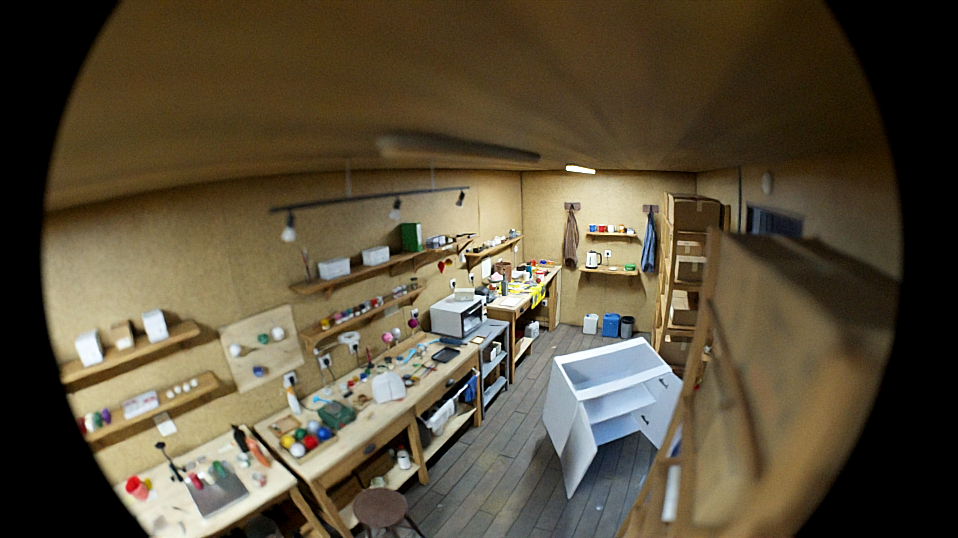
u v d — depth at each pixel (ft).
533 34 0.877
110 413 1.970
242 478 3.122
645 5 0.593
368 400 5.921
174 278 3.525
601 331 14.422
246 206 4.737
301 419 5.110
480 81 1.427
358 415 5.459
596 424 7.751
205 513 2.131
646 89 1.371
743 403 1.297
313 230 6.109
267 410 4.975
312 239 6.100
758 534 0.476
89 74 0.301
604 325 13.789
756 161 3.971
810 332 0.778
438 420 6.496
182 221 3.636
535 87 1.515
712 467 1.617
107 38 0.248
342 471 4.326
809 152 1.987
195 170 2.588
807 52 0.450
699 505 1.491
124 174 1.519
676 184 11.831
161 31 0.361
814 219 2.188
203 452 3.329
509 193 14.294
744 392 1.388
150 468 2.344
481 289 11.088
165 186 3.079
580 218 14.319
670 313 8.398
